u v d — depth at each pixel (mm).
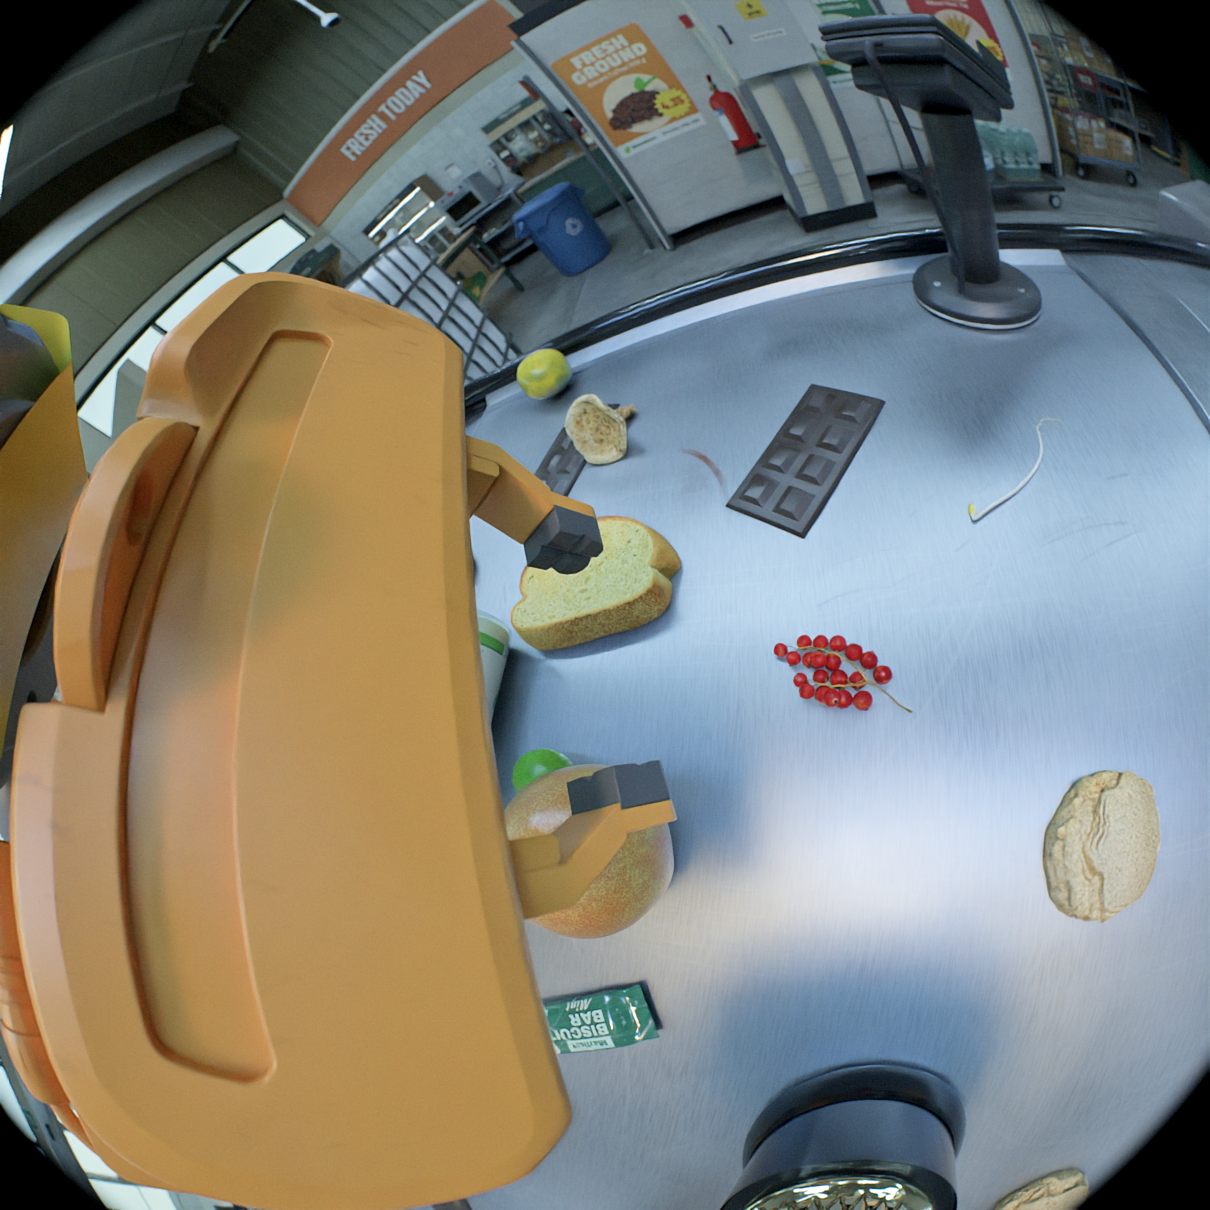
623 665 291
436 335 112
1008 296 190
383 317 100
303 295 82
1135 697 108
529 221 2620
